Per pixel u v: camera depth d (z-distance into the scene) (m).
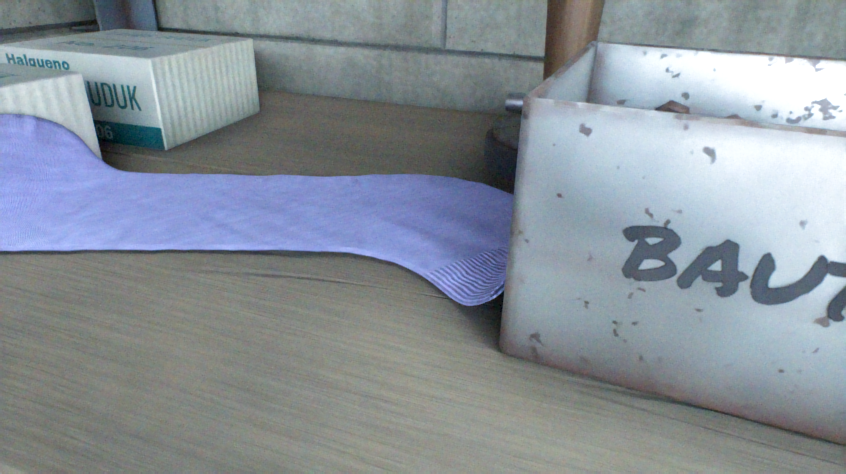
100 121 0.352
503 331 0.172
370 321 0.190
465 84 0.463
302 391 0.159
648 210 0.140
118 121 0.347
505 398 0.158
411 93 0.482
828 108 0.223
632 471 0.137
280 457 0.138
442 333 0.185
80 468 0.133
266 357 0.172
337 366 0.169
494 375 0.167
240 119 0.413
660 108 0.230
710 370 0.150
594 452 0.142
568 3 0.275
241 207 0.267
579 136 0.139
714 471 0.137
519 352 0.172
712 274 0.139
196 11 0.519
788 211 0.128
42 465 0.134
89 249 0.228
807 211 0.126
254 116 0.425
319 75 0.504
